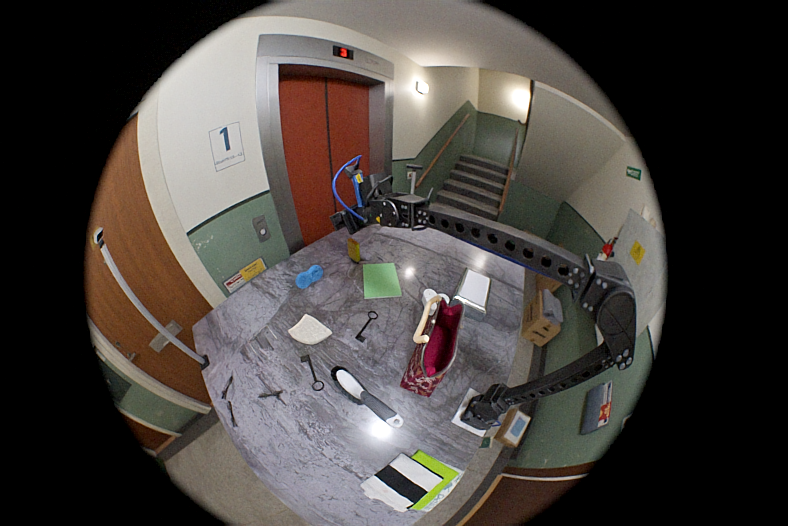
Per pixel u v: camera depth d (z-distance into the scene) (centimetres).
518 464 41.8
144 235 28.5
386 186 35.9
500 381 46.6
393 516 14.3
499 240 19.2
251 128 50.7
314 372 52.5
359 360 57.1
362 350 60.0
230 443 62.4
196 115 23.9
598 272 7.8
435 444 34.2
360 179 40.0
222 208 61.0
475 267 94.0
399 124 124.1
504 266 95.2
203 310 71.2
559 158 103.6
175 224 41.4
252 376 48.2
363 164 141.3
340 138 108.9
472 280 74.7
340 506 17.3
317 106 79.2
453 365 54.3
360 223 45.2
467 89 177.8
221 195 57.5
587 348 55.5
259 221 81.4
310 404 44.3
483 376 49.5
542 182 178.6
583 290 10.4
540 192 208.2
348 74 65.9
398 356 58.2
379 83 85.8
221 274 73.9
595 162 52.3
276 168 73.2
